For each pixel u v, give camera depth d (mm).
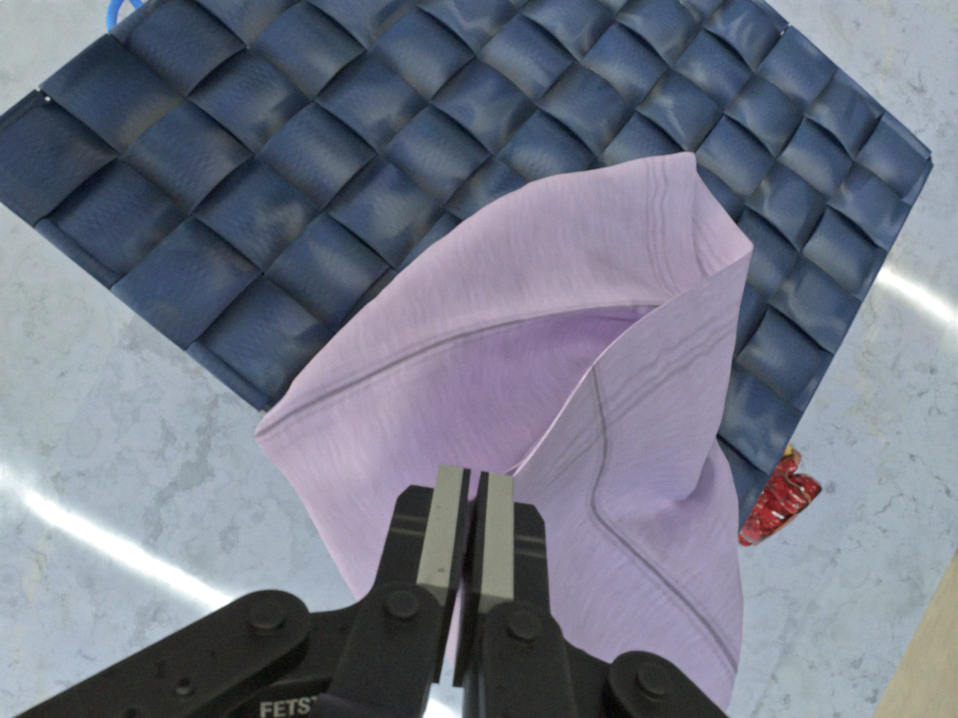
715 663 216
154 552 511
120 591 508
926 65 579
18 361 508
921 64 578
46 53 516
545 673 89
